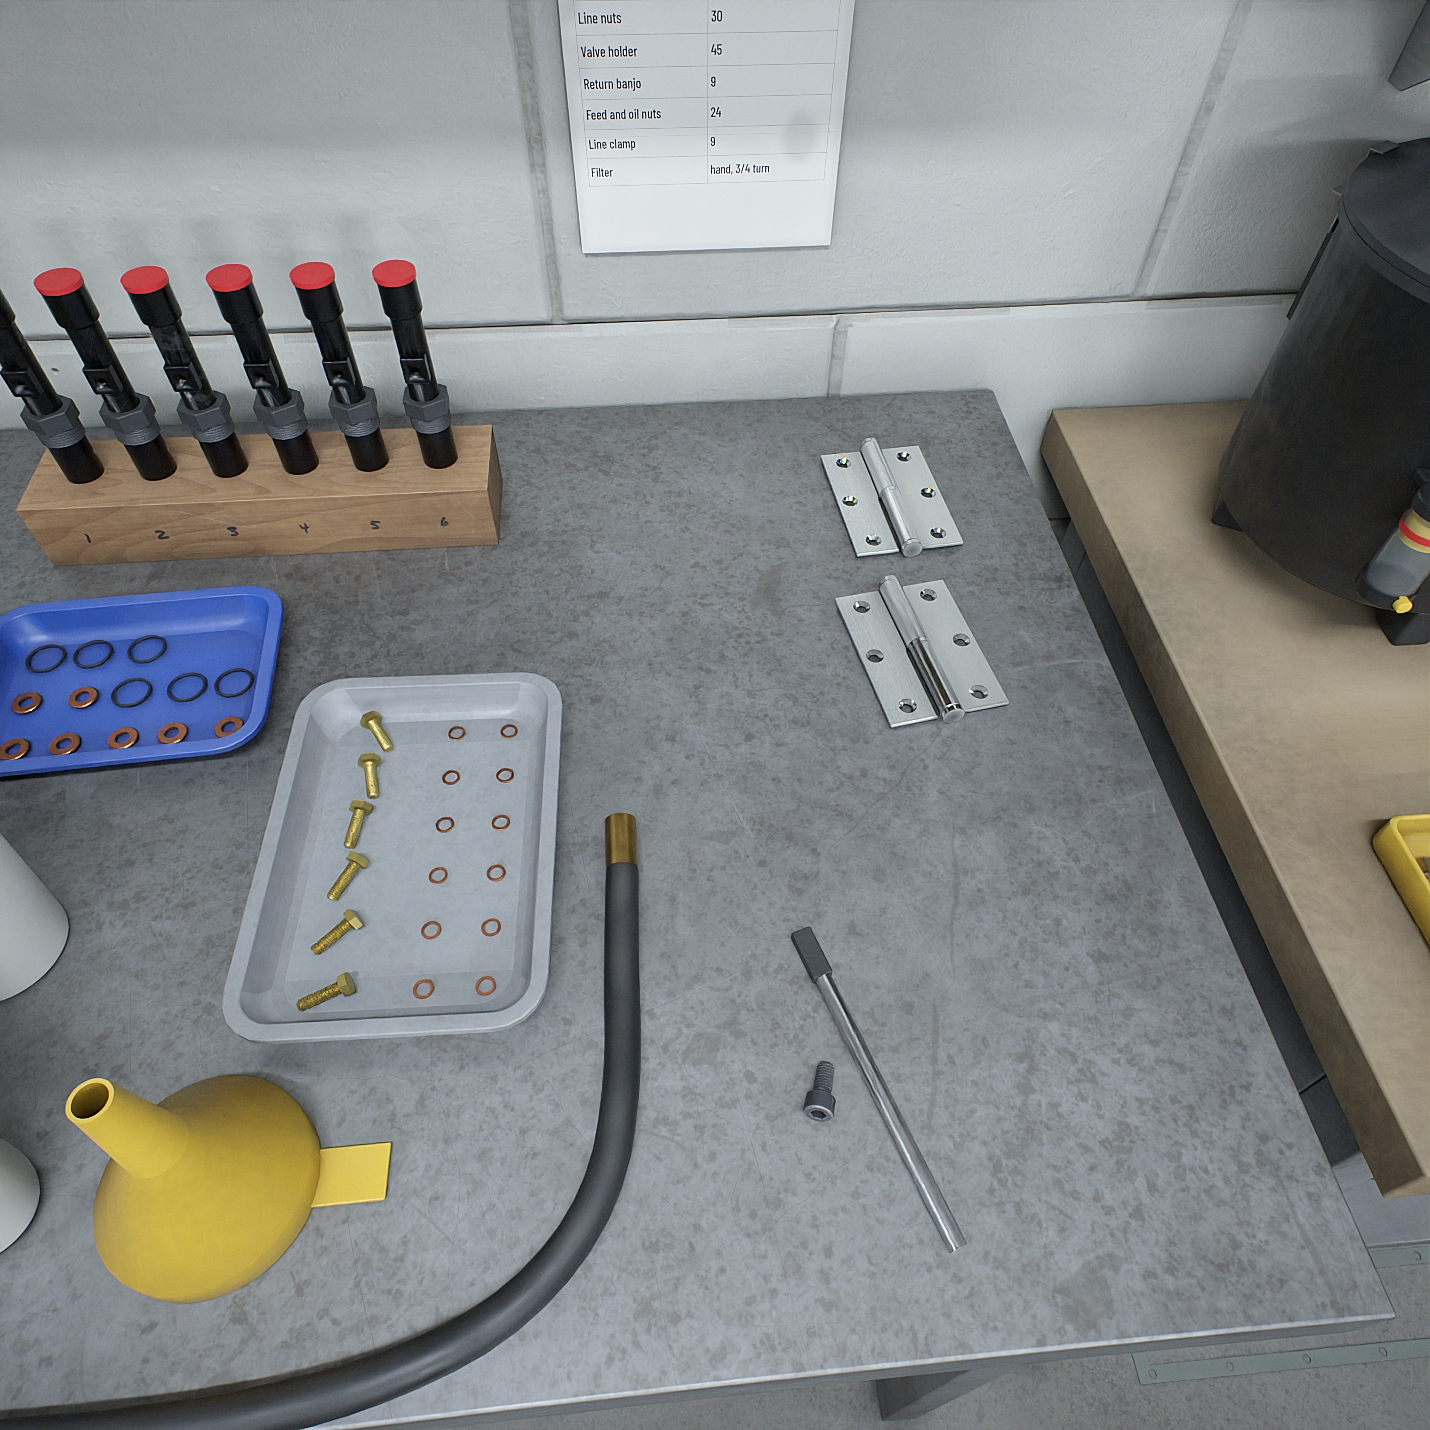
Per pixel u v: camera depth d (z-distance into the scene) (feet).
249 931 1.525
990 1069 1.479
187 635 1.964
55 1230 1.336
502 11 1.816
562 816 1.733
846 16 1.860
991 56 1.948
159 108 1.888
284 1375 1.241
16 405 2.328
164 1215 1.205
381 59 1.857
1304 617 2.139
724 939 1.598
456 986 1.536
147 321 1.776
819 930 1.610
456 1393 1.232
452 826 1.700
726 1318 1.282
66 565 2.085
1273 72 2.018
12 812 1.724
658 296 2.259
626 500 2.240
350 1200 1.350
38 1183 1.351
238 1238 1.252
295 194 2.026
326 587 2.061
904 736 1.849
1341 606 2.160
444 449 2.038
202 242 2.082
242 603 1.968
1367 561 1.926
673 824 1.727
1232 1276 1.321
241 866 1.666
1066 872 1.681
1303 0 1.924
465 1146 1.403
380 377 2.352
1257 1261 1.332
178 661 1.924
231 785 1.763
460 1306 1.287
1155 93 2.029
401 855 1.673
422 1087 1.452
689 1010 1.526
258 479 2.038
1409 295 1.651
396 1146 1.402
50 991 1.533
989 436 2.398
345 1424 1.212
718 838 1.711
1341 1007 1.619
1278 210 2.243
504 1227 1.342
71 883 1.643
